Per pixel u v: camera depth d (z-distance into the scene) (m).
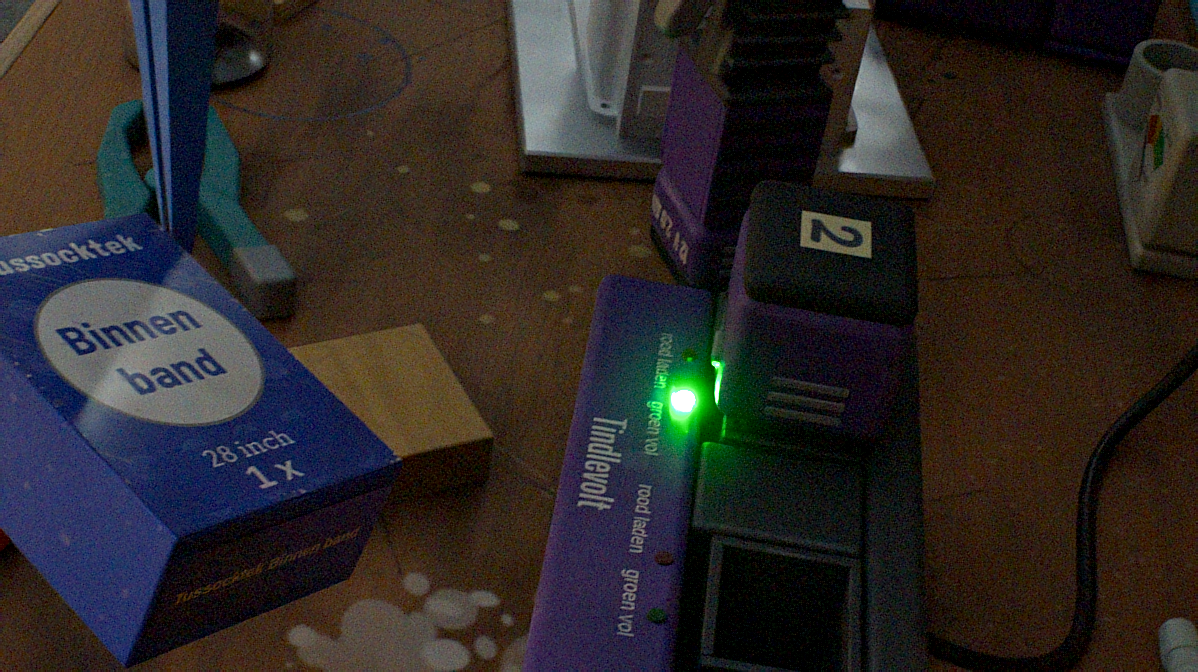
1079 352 0.800
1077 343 0.805
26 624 0.601
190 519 0.423
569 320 0.767
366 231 0.798
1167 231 0.841
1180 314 0.833
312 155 0.838
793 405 0.585
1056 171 0.918
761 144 0.742
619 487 0.574
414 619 0.625
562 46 0.921
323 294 0.759
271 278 0.730
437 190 0.830
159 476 0.430
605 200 0.842
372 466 0.467
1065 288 0.837
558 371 0.740
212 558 0.432
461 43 0.937
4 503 0.453
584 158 0.846
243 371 0.476
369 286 0.767
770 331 0.568
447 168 0.845
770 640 0.583
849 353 0.570
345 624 0.619
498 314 0.764
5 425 0.446
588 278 0.793
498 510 0.673
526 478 0.688
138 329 0.471
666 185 0.791
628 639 0.524
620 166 0.850
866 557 0.567
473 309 0.765
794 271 0.563
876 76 0.942
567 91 0.888
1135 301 0.837
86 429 0.433
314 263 0.775
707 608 0.538
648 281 0.663
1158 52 0.944
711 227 0.765
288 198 0.809
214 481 0.437
